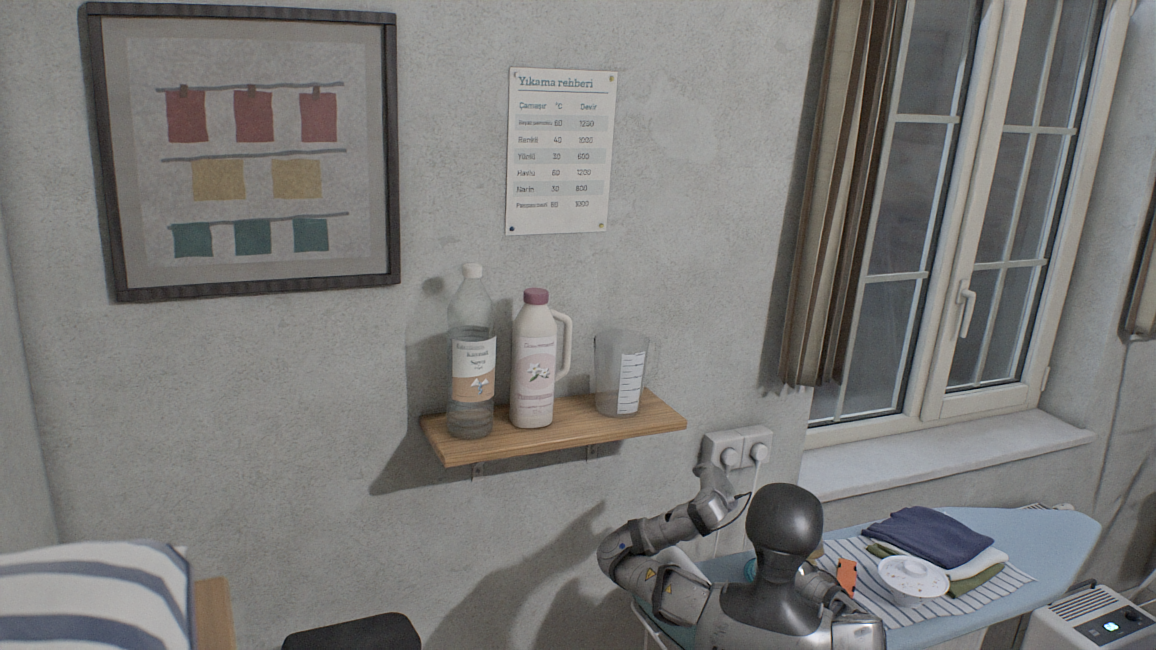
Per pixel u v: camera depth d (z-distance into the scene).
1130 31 2.332
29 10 1.168
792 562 1.313
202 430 1.483
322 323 1.506
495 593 1.876
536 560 1.892
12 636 0.279
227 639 0.433
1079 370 2.600
